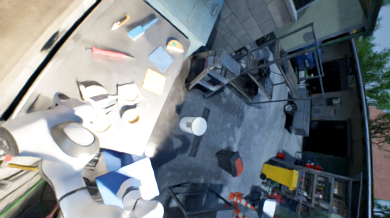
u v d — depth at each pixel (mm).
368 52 11310
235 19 1645
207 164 2215
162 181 1674
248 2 1389
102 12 627
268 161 3933
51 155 224
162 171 1681
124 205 579
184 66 1970
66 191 259
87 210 239
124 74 706
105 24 644
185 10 948
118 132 678
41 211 927
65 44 494
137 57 753
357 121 5826
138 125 747
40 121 225
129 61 724
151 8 813
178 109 1877
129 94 717
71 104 304
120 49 693
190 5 982
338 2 2379
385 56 11105
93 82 611
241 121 2953
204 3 1087
